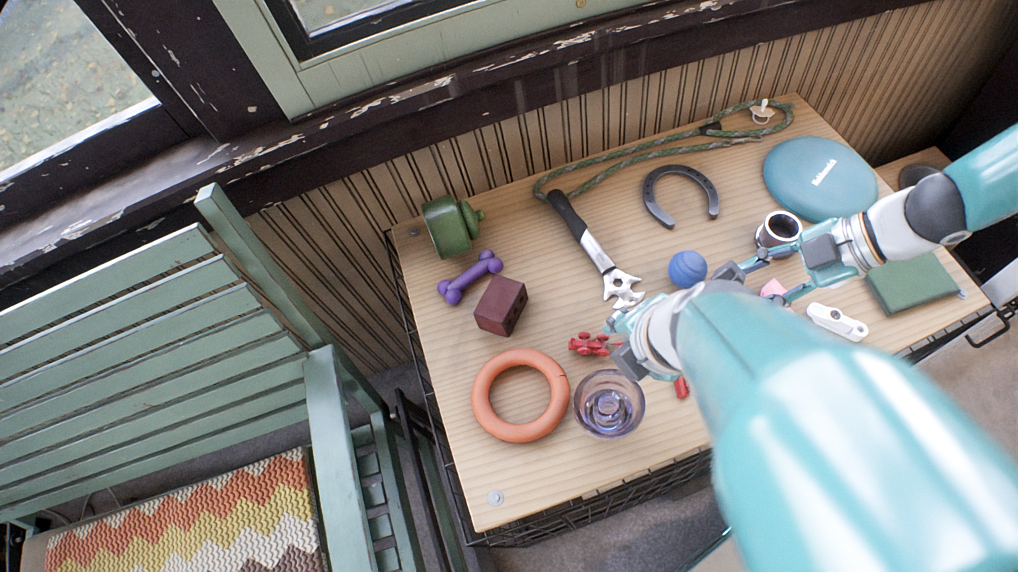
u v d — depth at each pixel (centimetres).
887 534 8.4
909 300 66.5
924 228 41.8
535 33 68.6
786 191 78.3
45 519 99.1
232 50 58.1
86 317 61.8
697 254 70.8
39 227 67.0
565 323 74.5
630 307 74.2
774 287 70.4
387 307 121.3
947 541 7.6
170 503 86.7
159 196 65.7
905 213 45.2
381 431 96.8
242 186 74.4
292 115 67.1
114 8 48.4
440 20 63.1
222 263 63.3
